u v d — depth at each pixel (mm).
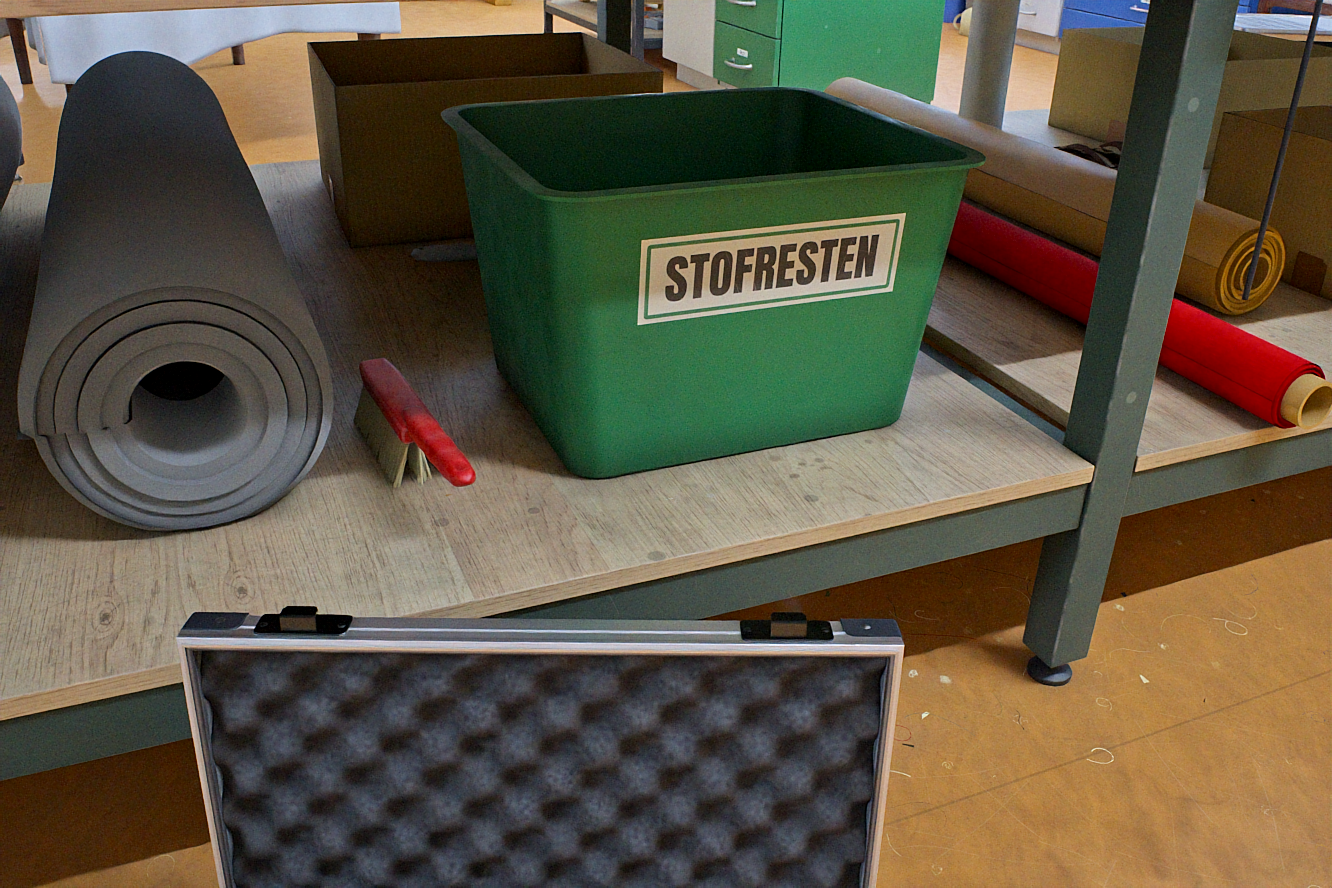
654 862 781
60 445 855
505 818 764
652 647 705
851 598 1342
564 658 711
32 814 1008
